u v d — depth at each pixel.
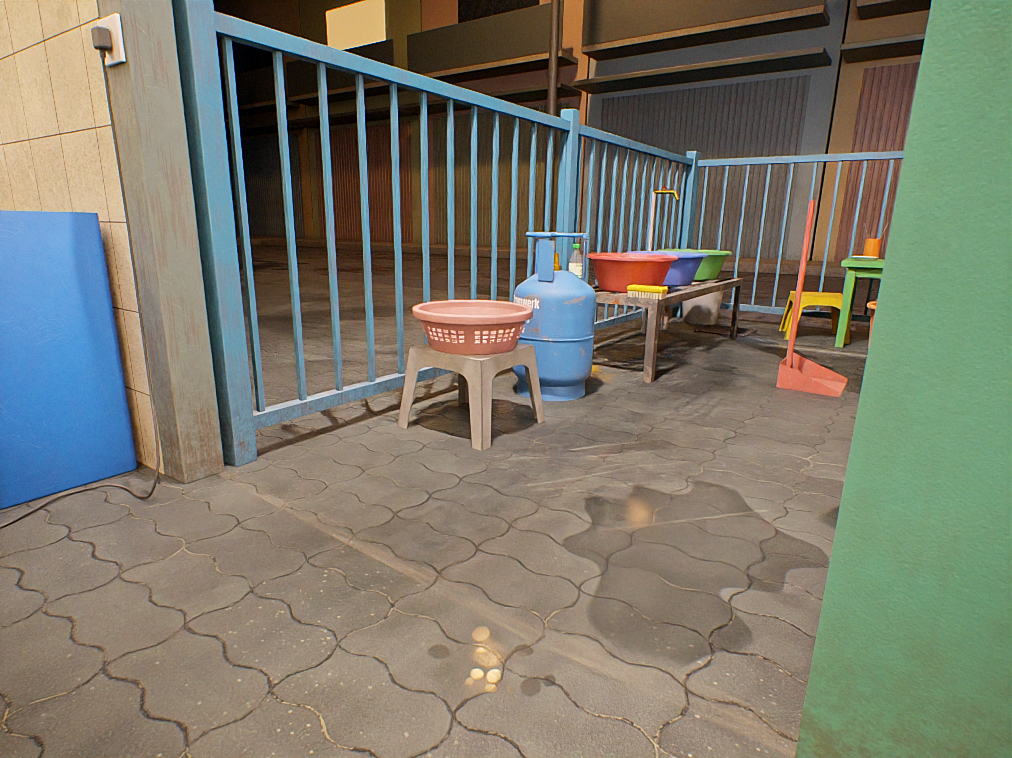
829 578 0.536
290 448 1.623
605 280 2.489
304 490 1.371
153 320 1.314
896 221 0.454
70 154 1.385
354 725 0.733
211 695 0.776
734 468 1.542
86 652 0.848
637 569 1.079
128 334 1.399
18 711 0.745
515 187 2.309
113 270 1.377
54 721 0.731
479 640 0.887
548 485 1.421
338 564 1.077
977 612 0.474
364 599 0.979
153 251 1.251
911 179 0.443
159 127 1.218
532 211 2.434
